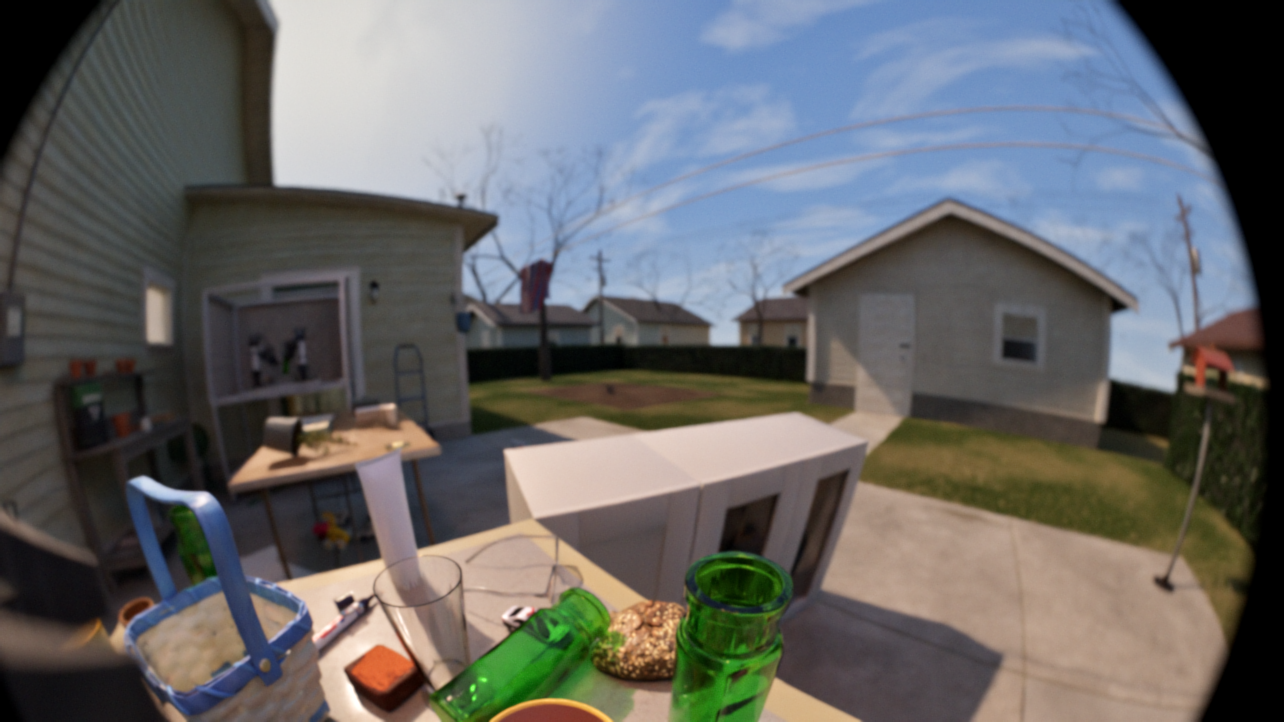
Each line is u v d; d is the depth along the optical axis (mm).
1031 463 2465
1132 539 793
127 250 1064
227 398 2071
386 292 3679
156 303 1720
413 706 253
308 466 990
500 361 13312
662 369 14950
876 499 2288
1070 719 327
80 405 648
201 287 2289
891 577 1413
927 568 1407
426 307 4014
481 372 12975
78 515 624
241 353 2697
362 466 383
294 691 178
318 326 3199
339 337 3369
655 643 311
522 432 4777
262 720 140
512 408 6500
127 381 1274
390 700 242
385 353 3808
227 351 2422
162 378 1823
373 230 3428
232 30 1196
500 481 2992
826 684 927
